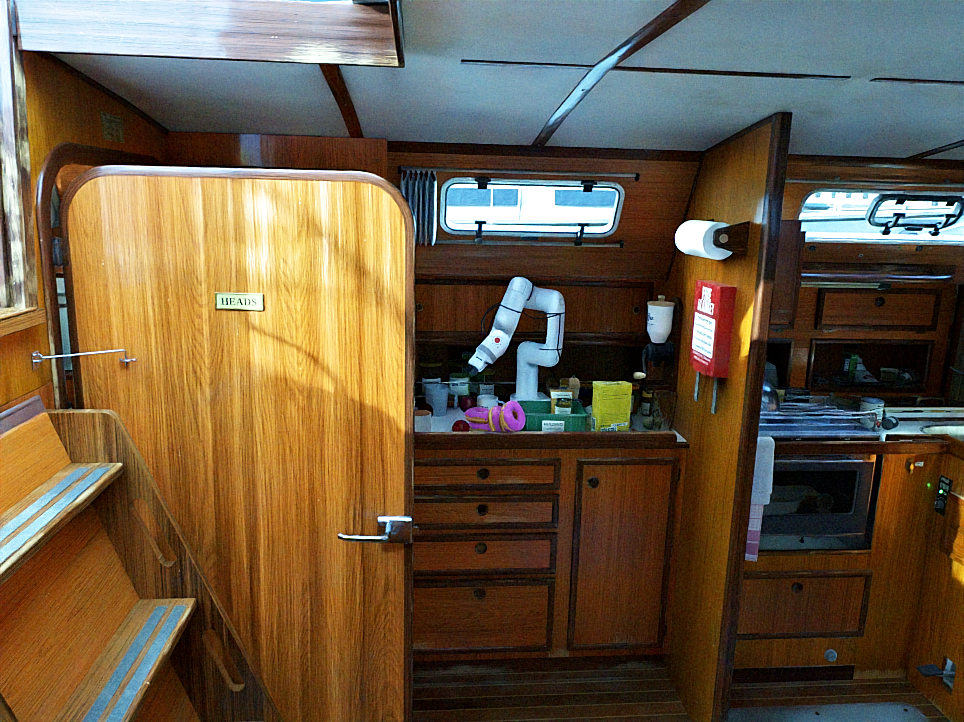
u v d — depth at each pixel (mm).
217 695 1557
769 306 1979
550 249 2615
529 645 2609
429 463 2429
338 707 1716
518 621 2586
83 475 1360
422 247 2576
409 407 1562
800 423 2664
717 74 1540
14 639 1122
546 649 2611
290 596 1659
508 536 2508
